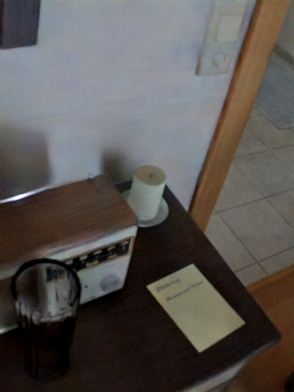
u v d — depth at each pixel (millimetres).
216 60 825
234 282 792
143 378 623
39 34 629
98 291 680
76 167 868
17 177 805
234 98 936
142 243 819
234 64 890
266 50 885
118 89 787
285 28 3803
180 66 822
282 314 1782
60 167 846
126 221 611
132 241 631
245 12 790
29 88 688
